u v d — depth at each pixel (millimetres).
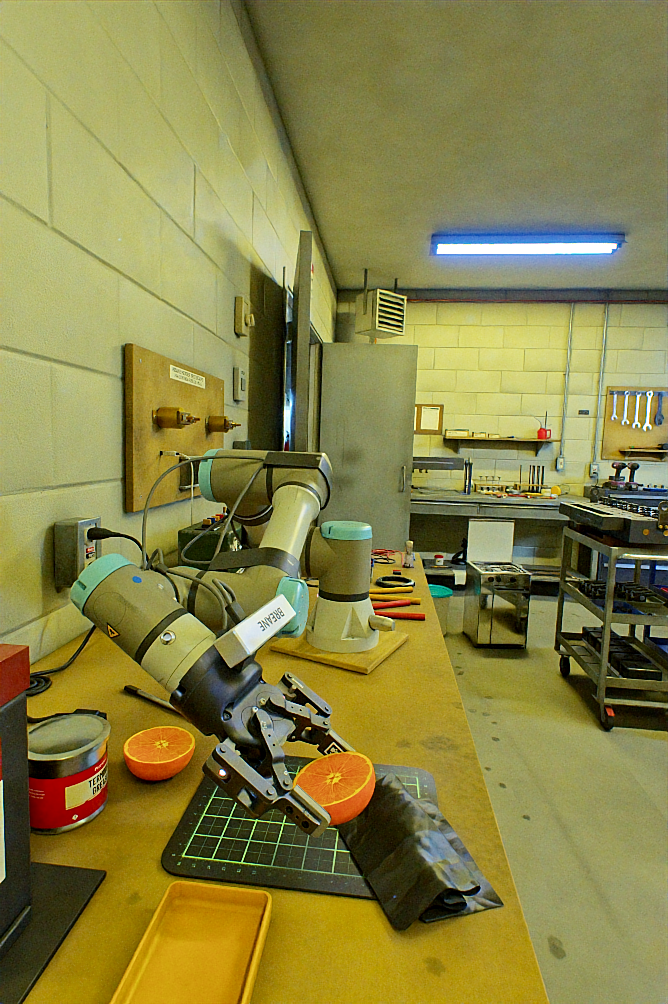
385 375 4025
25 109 763
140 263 1126
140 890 417
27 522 806
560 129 2404
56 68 826
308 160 2739
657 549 2349
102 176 967
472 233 3596
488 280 4583
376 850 448
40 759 462
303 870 439
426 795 539
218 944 372
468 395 4964
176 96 1268
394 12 1787
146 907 402
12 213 745
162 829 483
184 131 1324
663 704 2414
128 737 630
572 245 3556
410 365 4010
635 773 2105
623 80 2076
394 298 4504
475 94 2186
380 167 2784
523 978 358
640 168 2710
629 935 1395
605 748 2276
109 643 915
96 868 437
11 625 781
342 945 377
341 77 2112
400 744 634
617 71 2028
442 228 3531
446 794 545
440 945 380
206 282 1525
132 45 1055
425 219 3400
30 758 463
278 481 694
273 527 626
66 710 687
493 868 451
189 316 1410
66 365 890
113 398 1040
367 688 778
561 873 1593
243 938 377
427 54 1973
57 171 841
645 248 3757
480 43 1911
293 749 616
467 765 597
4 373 744
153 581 510
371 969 360
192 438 1404
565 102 2218
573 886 1546
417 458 4592
